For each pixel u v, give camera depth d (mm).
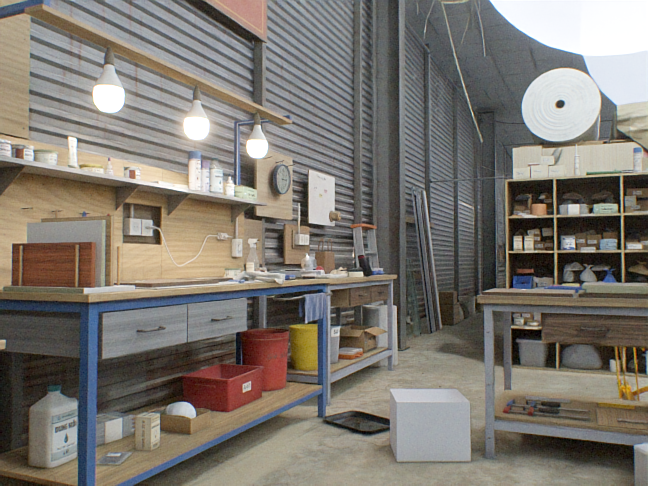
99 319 2033
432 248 9421
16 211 2444
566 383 4711
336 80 5997
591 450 3043
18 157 2328
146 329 2224
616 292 2720
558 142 5915
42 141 2754
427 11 7922
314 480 2628
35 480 2118
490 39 8924
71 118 2896
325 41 5705
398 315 6574
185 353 3718
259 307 4242
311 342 4180
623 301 2681
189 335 2460
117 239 2963
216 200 3629
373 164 6648
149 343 2238
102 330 2026
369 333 5108
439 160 9968
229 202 3753
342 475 2689
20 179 2464
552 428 2815
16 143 2449
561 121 5838
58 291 2077
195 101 2995
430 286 8255
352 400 4138
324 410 3703
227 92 3193
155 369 3426
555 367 5320
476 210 12786
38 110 2726
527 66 10161
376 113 6746
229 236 3865
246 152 4374
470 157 12542
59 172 2484
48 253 2149
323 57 5660
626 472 2726
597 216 5256
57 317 2109
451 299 8991
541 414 2950
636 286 2686
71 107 2925
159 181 3064
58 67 2854
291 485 2569
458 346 6757
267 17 4712
